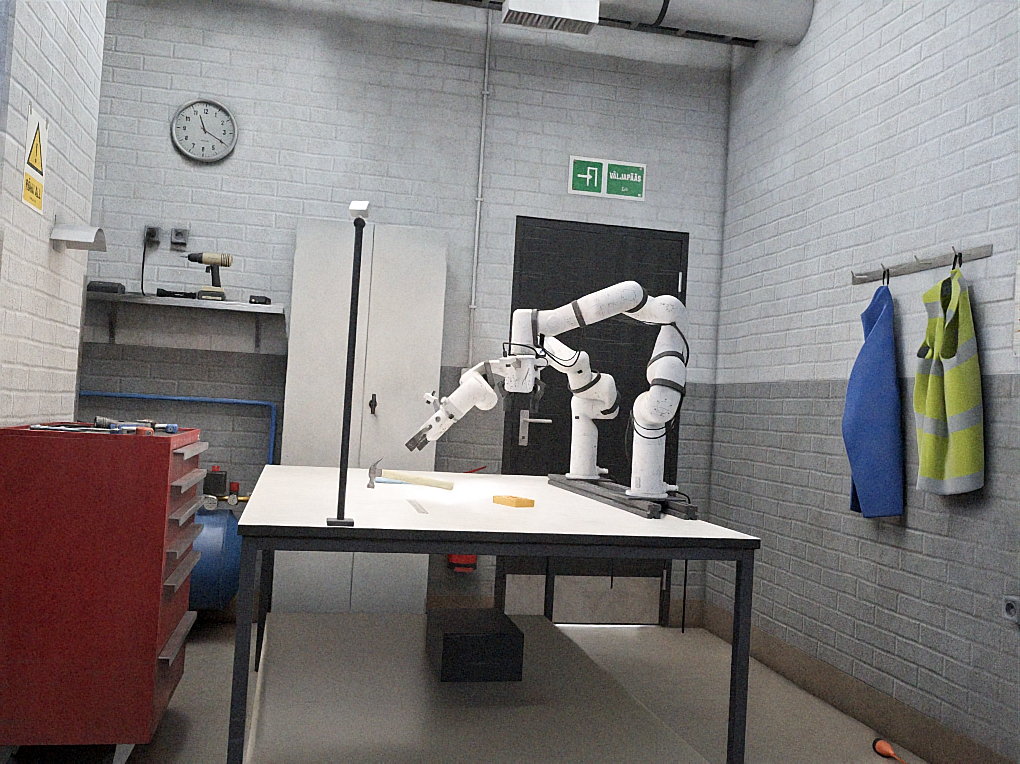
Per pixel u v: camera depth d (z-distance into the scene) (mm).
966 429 2956
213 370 4525
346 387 2128
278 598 4116
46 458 2554
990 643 2912
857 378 3457
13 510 2535
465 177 4799
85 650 2564
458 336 4775
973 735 2959
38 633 2541
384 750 2367
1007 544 2868
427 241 4285
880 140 3674
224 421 4531
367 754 2333
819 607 3890
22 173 2679
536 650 3440
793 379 4225
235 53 4578
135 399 4450
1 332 2591
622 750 2465
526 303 4853
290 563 4130
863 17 3850
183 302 4218
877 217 3660
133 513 2597
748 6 4210
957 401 2971
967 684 3000
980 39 3138
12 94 2554
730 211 5005
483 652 3011
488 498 2941
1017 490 2842
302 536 2067
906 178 3492
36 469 2549
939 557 3173
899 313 3481
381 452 4222
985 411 3000
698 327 5044
